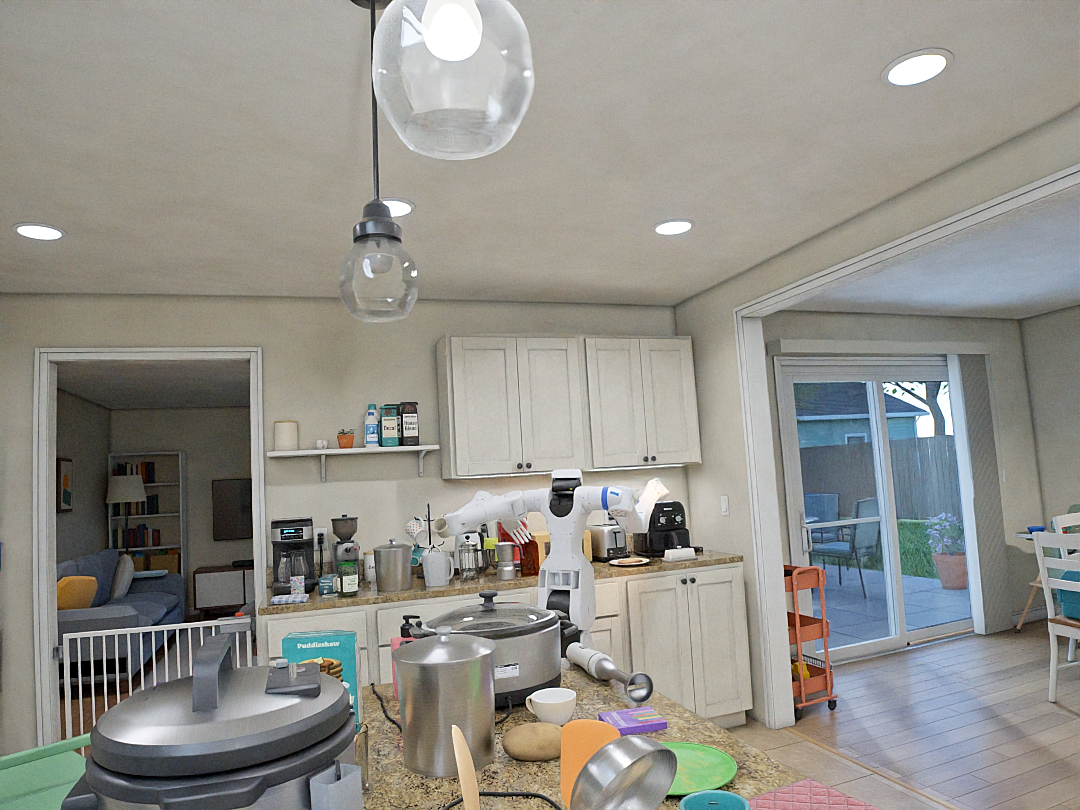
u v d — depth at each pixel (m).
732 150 2.241
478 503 2.926
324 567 3.545
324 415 3.653
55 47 1.473
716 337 3.969
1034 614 5.176
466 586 3.173
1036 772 2.747
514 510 2.936
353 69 1.671
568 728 0.597
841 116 2.039
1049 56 1.730
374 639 2.996
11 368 3.195
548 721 1.325
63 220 2.429
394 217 2.654
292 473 3.567
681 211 2.769
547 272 3.515
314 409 3.640
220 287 3.402
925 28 1.608
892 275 3.928
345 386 3.706
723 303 3.893
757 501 3.627
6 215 2.337
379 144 2.065
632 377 3.901
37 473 3.171
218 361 3.564
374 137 1.344
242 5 1.405
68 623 4.623
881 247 2.773
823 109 1.993
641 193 2.564
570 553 2.790
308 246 2.909
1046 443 5.311
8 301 3.220
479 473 3.552
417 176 2.306
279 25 1.482
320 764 0.736
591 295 4.029
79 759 2.000
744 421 3.706
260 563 3.458
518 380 3.679
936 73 1.799
